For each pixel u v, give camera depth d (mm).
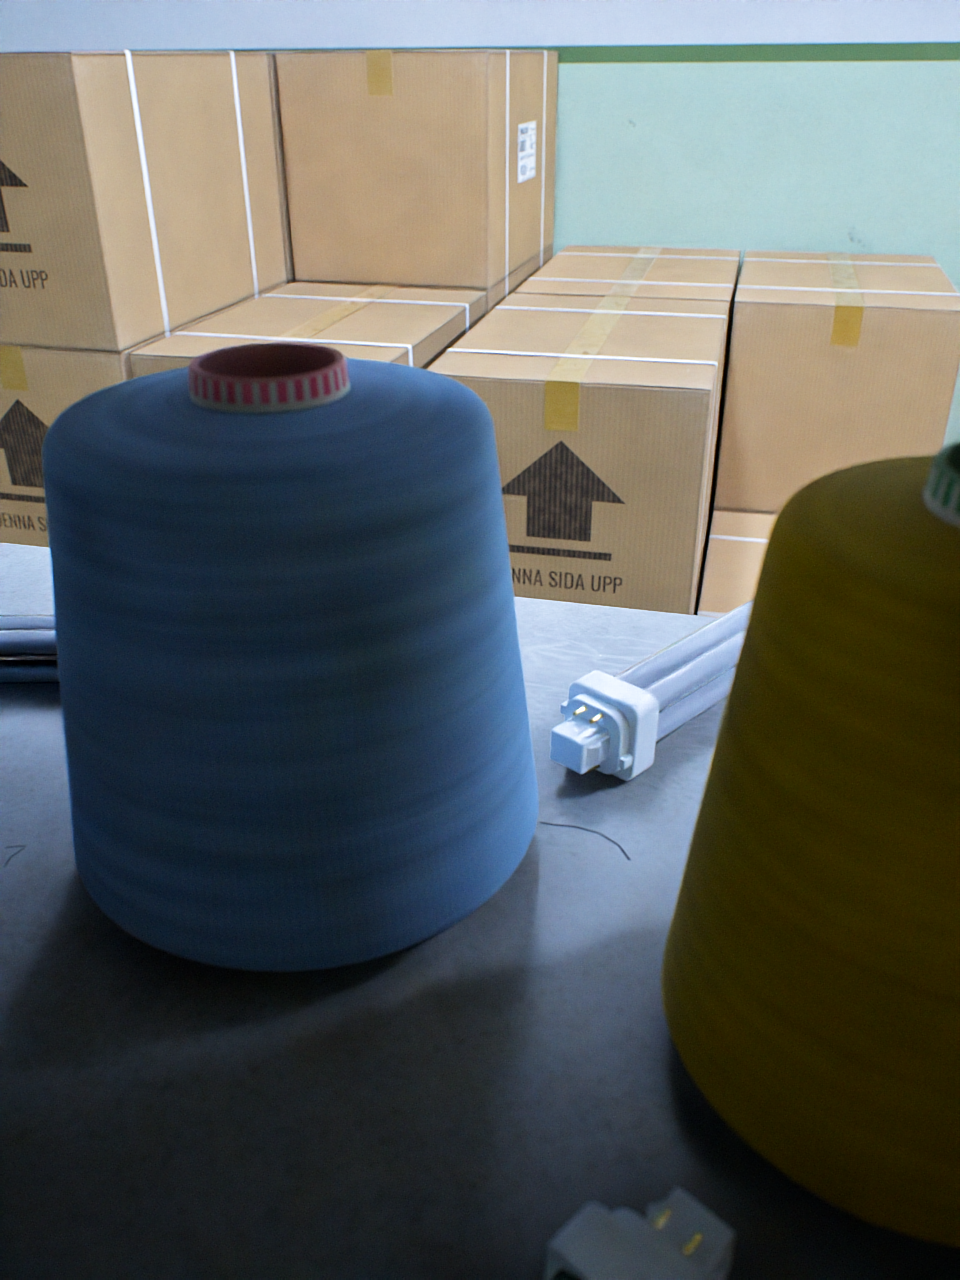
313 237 2099
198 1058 310
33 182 1541
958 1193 237
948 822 209
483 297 2033
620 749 413
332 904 312
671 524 1533
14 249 1599
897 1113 235
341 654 285
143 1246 261
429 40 2455
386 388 324
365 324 1800
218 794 296
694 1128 288
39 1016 324
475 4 2399
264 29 2531
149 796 304
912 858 215
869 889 223
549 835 397
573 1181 275
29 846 394
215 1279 254
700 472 1488
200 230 1808
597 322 1794
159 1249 260
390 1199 271
